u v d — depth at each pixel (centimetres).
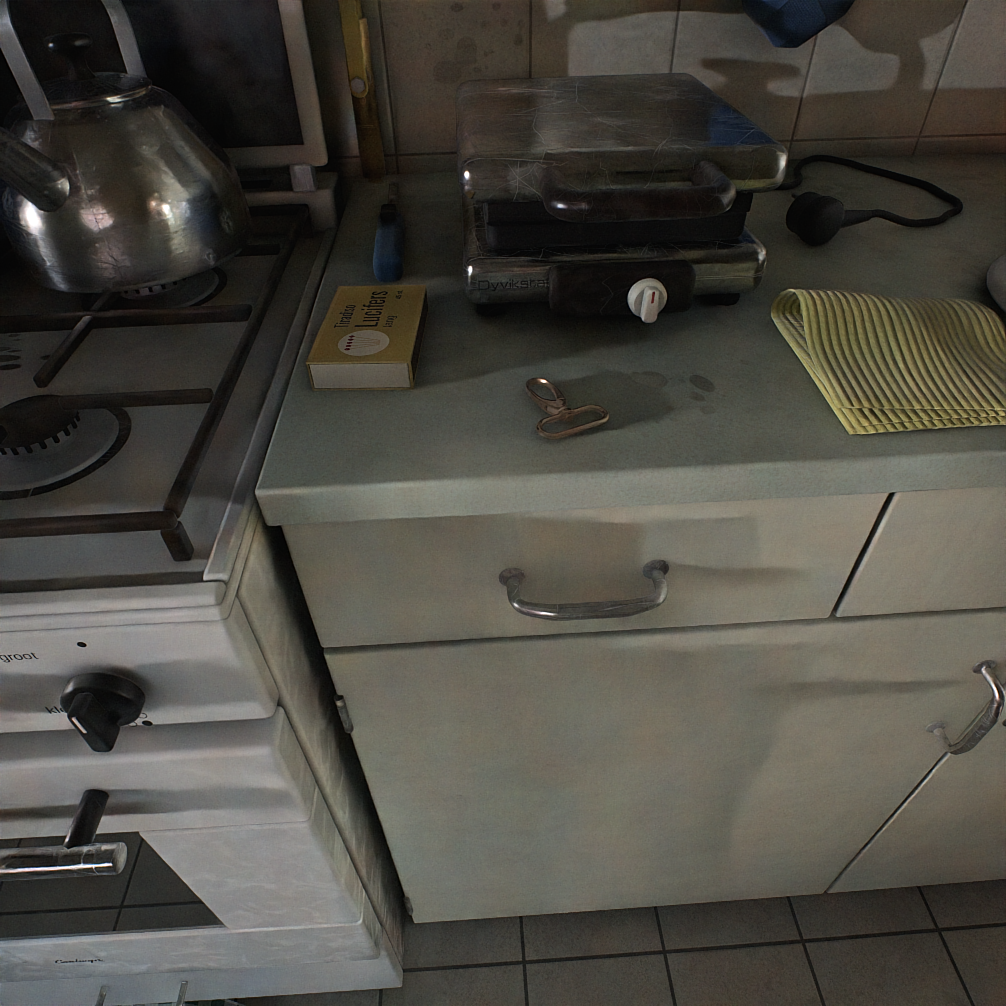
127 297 61.1
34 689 39.1
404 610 46.9
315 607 46.1
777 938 96.9
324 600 45.7
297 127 65.9
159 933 64.6
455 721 57.1
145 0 58.9
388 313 47.5
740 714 59.0
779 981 93.0
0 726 41.5
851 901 100.1
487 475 37.6
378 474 37.9
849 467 38.3
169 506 36.0
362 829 67.9
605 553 44.1
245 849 51.9
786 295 48.8
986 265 56.4
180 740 42.7
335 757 58.1
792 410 41.6
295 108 64.8
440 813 69.0
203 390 43.7
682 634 50.6
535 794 67.2
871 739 63.6
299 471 38.2
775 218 65.0
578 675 53.5
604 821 72.6
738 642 51.7
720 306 51.8
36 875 40.7
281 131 66.0
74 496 41.9
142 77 54.4
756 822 75.2
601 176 43.7
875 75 73.1
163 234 53.3
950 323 45.7
